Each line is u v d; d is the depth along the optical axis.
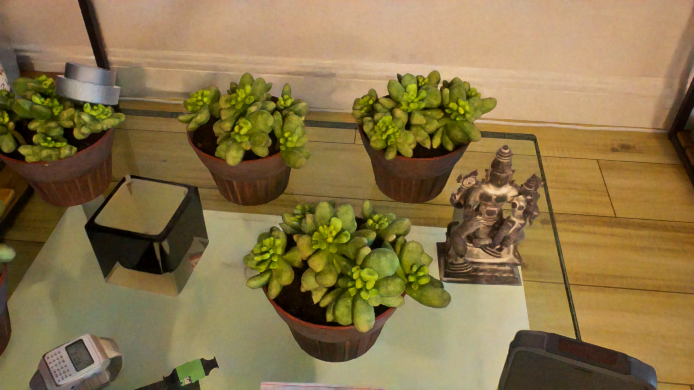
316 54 1.475
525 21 1.368
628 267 1.160
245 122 0.570
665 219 1.258
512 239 0.533
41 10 1.471
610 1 1.319
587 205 1.289
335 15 1.404
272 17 1.423
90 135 0.626
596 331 1.051
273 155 0.587
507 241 0.534
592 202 1.296
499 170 0.507
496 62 1.441
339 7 1.390
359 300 0.438
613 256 1.181
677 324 1.063
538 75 1.445
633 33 1.361
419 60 1.458
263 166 0.592
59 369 0.454
